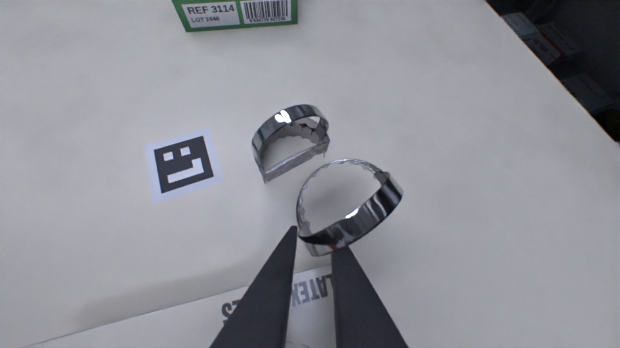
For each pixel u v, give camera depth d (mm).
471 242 269
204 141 297
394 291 245
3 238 243
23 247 241
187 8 336
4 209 253
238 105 321
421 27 403
